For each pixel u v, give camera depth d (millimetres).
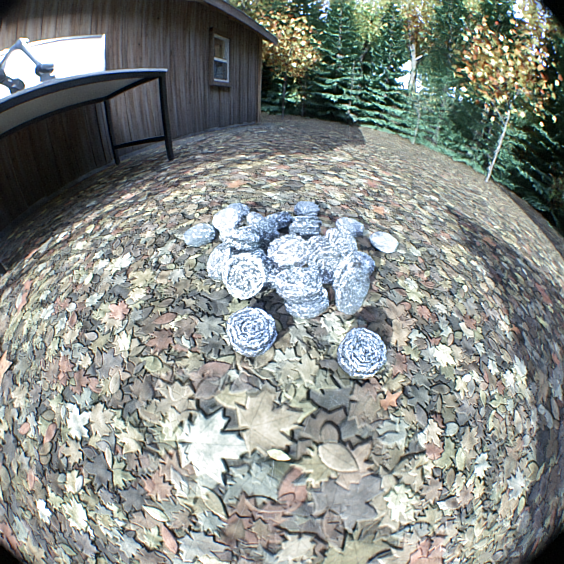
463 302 456
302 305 409
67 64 557
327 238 507
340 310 414
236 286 441
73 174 1292
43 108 539
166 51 1478
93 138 1333
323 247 466
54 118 826
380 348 343
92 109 1149
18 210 841
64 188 1255
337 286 432
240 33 2358
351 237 528
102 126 1362
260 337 359
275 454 243
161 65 1564
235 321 393
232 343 353
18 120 415
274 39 2916
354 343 350
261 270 429
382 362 326
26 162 763
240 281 433
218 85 2643
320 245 513
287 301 440
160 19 1042
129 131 1710
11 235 731
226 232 452
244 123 4031
